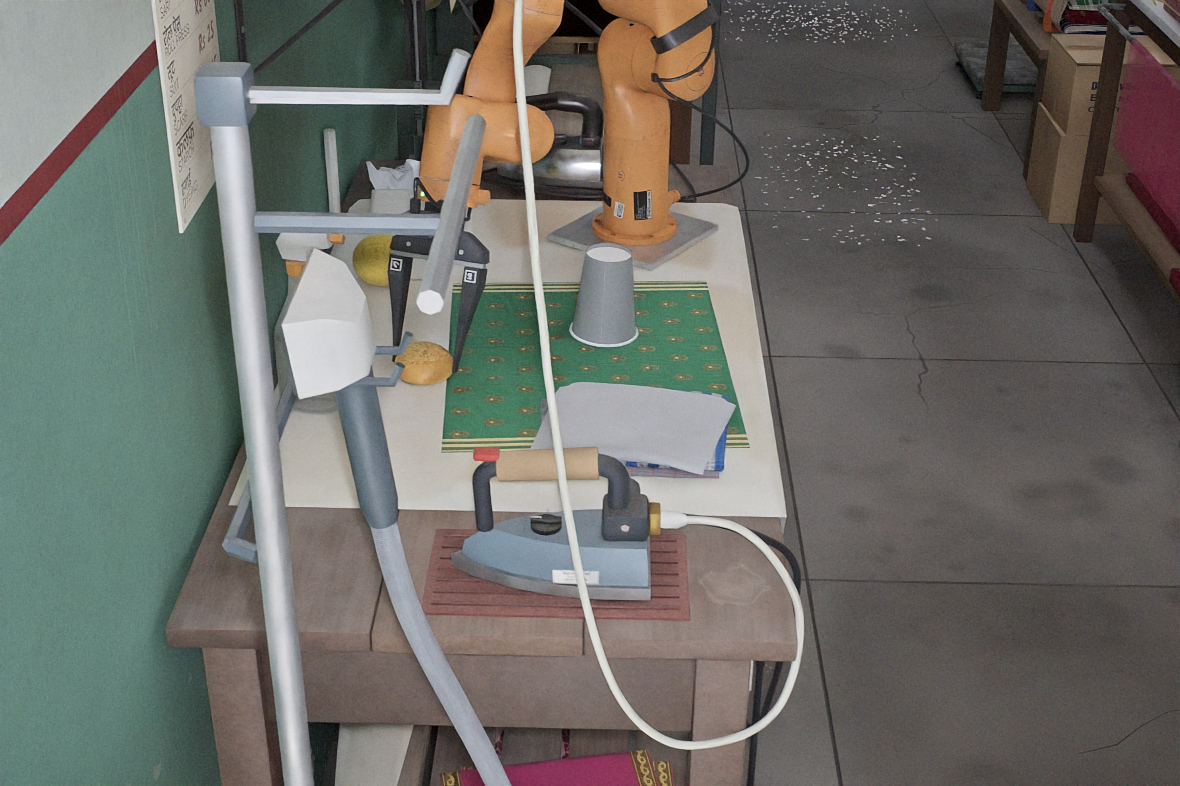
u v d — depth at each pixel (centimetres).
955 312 402.3
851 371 373.9
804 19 638.2
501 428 183.4
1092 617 290.4
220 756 165.7
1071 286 416.7
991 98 538.5
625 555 157.2
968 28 629.5
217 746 165.0
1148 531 315.4
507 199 253.0
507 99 201.0
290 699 104.6
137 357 149.4
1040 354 382.4
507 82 200.3
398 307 193.9
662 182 226.0
